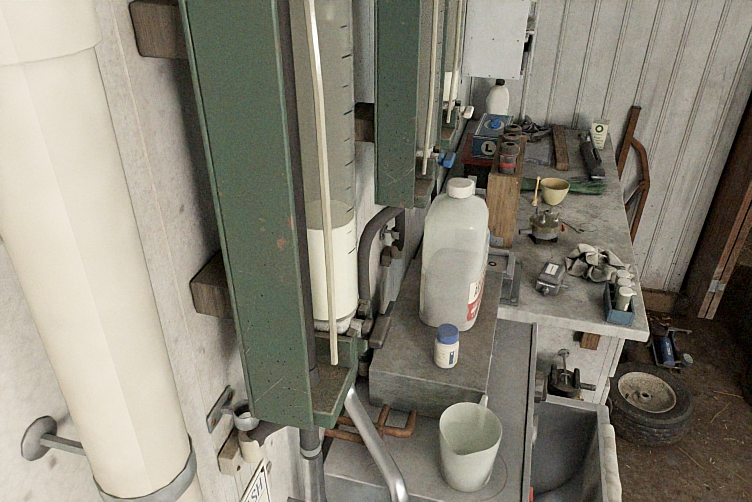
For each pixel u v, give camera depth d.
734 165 2.492
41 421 0.357
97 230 0.238
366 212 1.092
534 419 1.067
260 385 0.505
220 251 0.546
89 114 0.221
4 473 0.338
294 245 0.412
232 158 0.386
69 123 0.215
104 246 0.243
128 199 0.253
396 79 0.775
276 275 0.431
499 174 1.666
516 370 1.148
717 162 2.562
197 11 0.337
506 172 1.691
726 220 2.513
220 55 0.348
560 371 1.566
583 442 1.420
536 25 2.458
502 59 2.155
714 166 2.574
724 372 2.656
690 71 2.399
